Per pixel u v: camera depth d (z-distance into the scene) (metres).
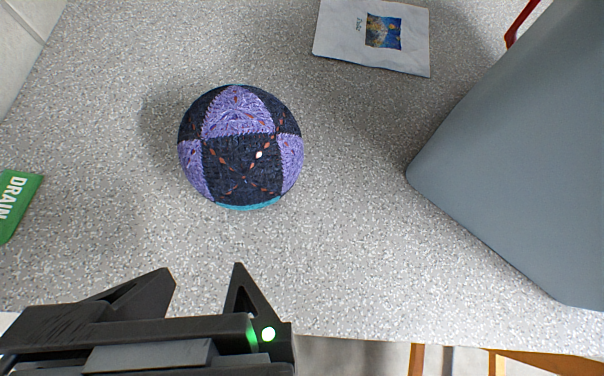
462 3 0.492
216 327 0.091
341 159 0.362
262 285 0.300
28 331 0.094
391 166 0.366
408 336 0.297
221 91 0.240
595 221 0.205
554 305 0.324
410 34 0.451
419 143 0.382
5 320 0.383
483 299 0.318
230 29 0.418
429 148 0.297
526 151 0.200
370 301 0.305
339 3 0.446
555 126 0.173
